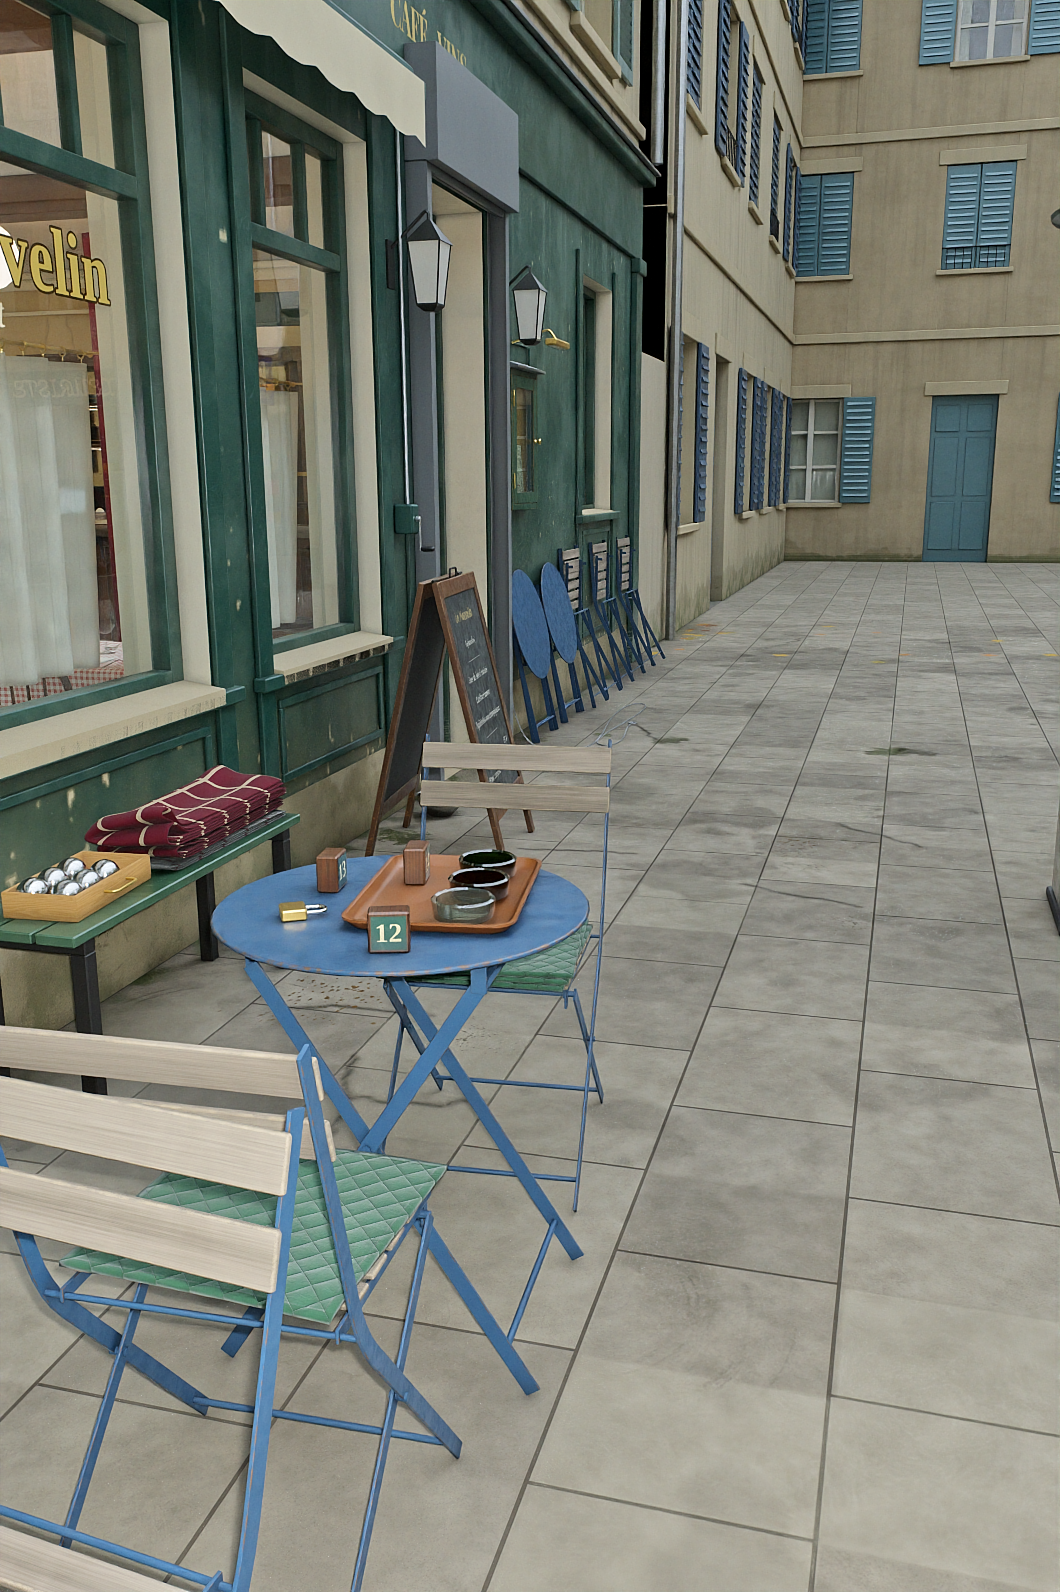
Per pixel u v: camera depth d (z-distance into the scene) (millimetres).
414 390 5502
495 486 6645
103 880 3005
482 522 6654
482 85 5722
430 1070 1960
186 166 3770
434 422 5531
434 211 6287
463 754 2871
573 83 7316
